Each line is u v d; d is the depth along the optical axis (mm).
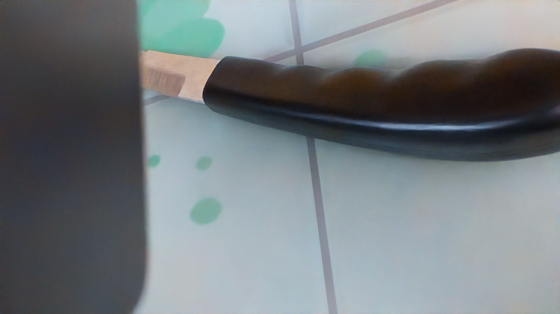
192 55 264
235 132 245
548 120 173
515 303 185
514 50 187
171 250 241
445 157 196
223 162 243
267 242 225
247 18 259
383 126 195
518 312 184
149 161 257
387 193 212
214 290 228
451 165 206
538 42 206
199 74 248
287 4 253
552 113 173
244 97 225
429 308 195
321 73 216
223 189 239
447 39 219
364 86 203
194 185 245
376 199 213
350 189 218
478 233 196
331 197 220
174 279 236
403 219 207
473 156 190
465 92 185
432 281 197
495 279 190
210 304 227
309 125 212
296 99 213
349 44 235
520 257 189
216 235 234
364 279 206
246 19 259
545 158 194
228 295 225
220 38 261
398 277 202
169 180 251
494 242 193
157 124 262
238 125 245
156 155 257
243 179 237
